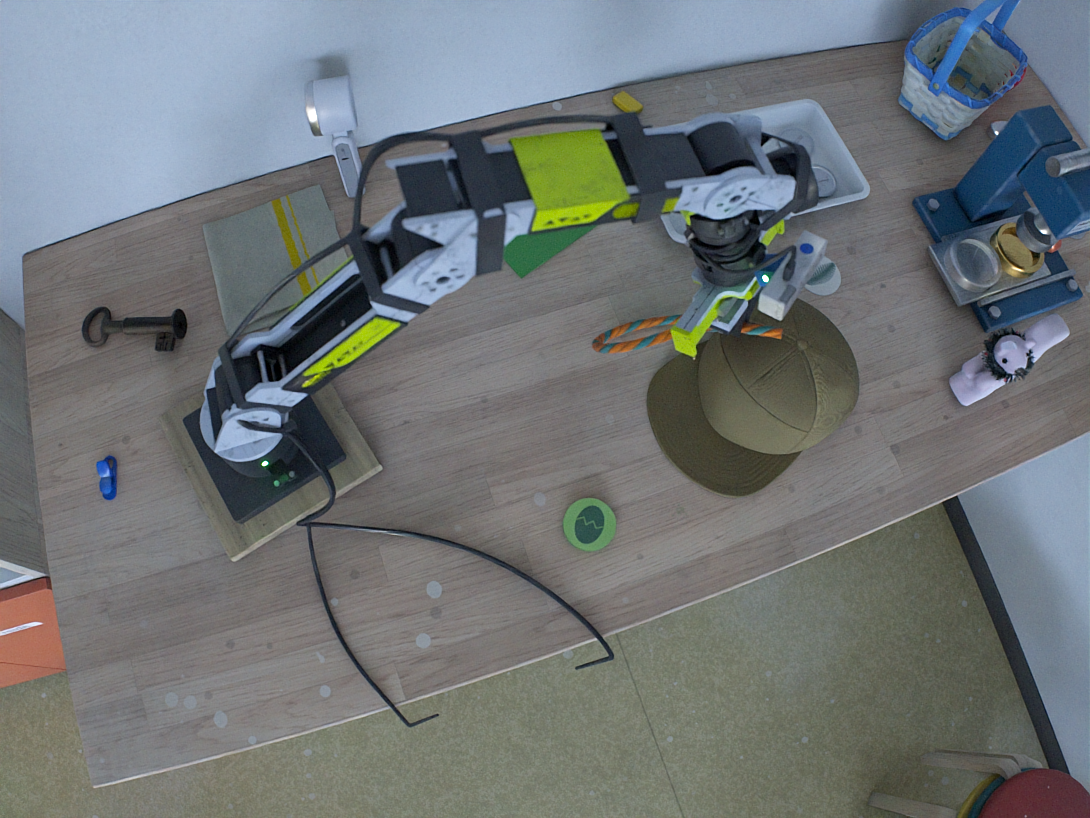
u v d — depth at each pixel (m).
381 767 1.558
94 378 0.887
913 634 1.716
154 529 0.828
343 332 0.640
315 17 0.801
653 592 0.837
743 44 1.084
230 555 0.805
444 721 1.602
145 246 0.956
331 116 0.833
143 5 0.697
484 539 0.848
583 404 0.910
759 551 0.859
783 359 0.821
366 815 1.519
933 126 1.079
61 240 0.957
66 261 0.943
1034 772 1.222
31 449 1.017
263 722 0.763
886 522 0.878
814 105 1.062
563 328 0.944
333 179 1.004
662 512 0.870
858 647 1.700
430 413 0.896
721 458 0.892
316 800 1.523
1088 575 1.386
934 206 1.021
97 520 0.826
